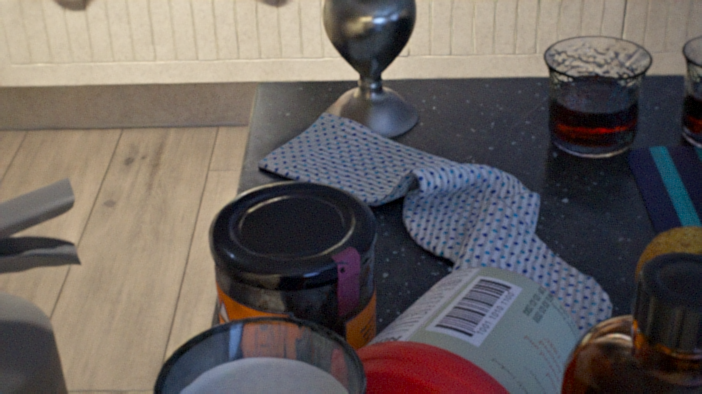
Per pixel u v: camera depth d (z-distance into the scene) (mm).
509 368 481
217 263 542
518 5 2508
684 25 2527
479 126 866
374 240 550
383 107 859
